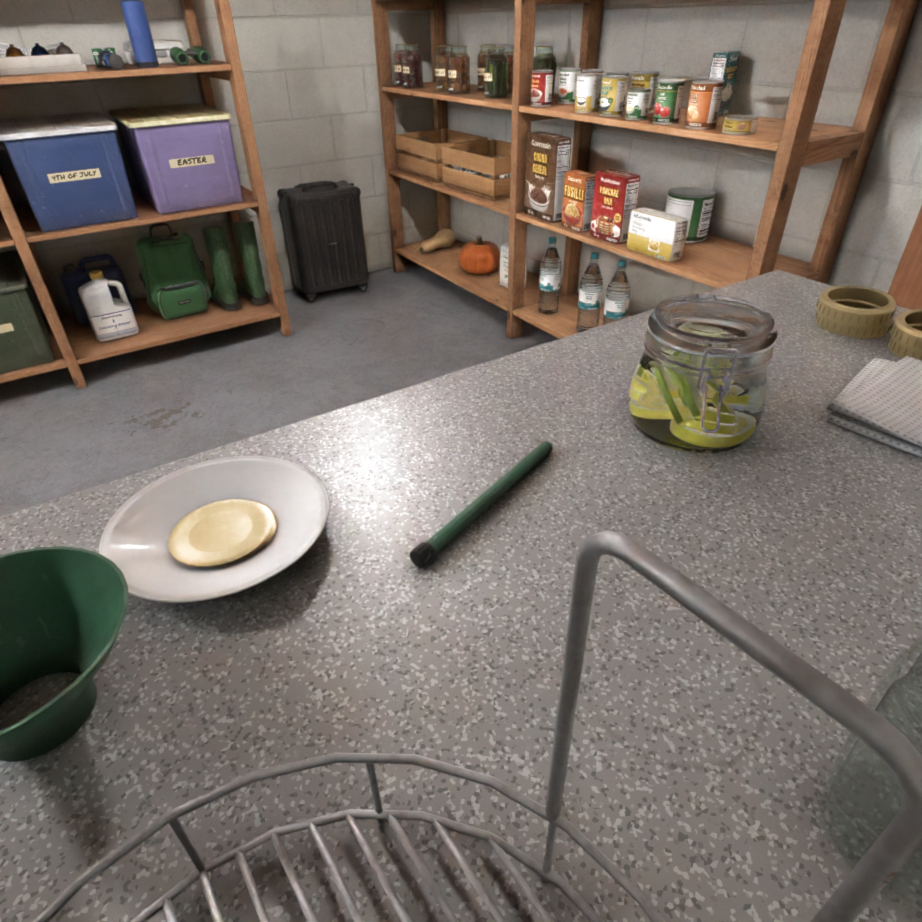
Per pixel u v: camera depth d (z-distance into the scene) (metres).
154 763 0.306
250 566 0.400
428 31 3.159
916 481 0.473
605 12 2.292
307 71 2.952
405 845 0.265
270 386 2.521
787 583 0.393
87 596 0.340
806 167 1.878
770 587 0.390
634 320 0.731
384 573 0.408
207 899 0.251
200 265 2.797
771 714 0.320
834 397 0.578
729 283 1.821
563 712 0.188
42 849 0.275
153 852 0.273
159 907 0.249
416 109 3.318
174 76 2.685
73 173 2.217
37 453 2.164
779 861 0.265
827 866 0.263
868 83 1.614
